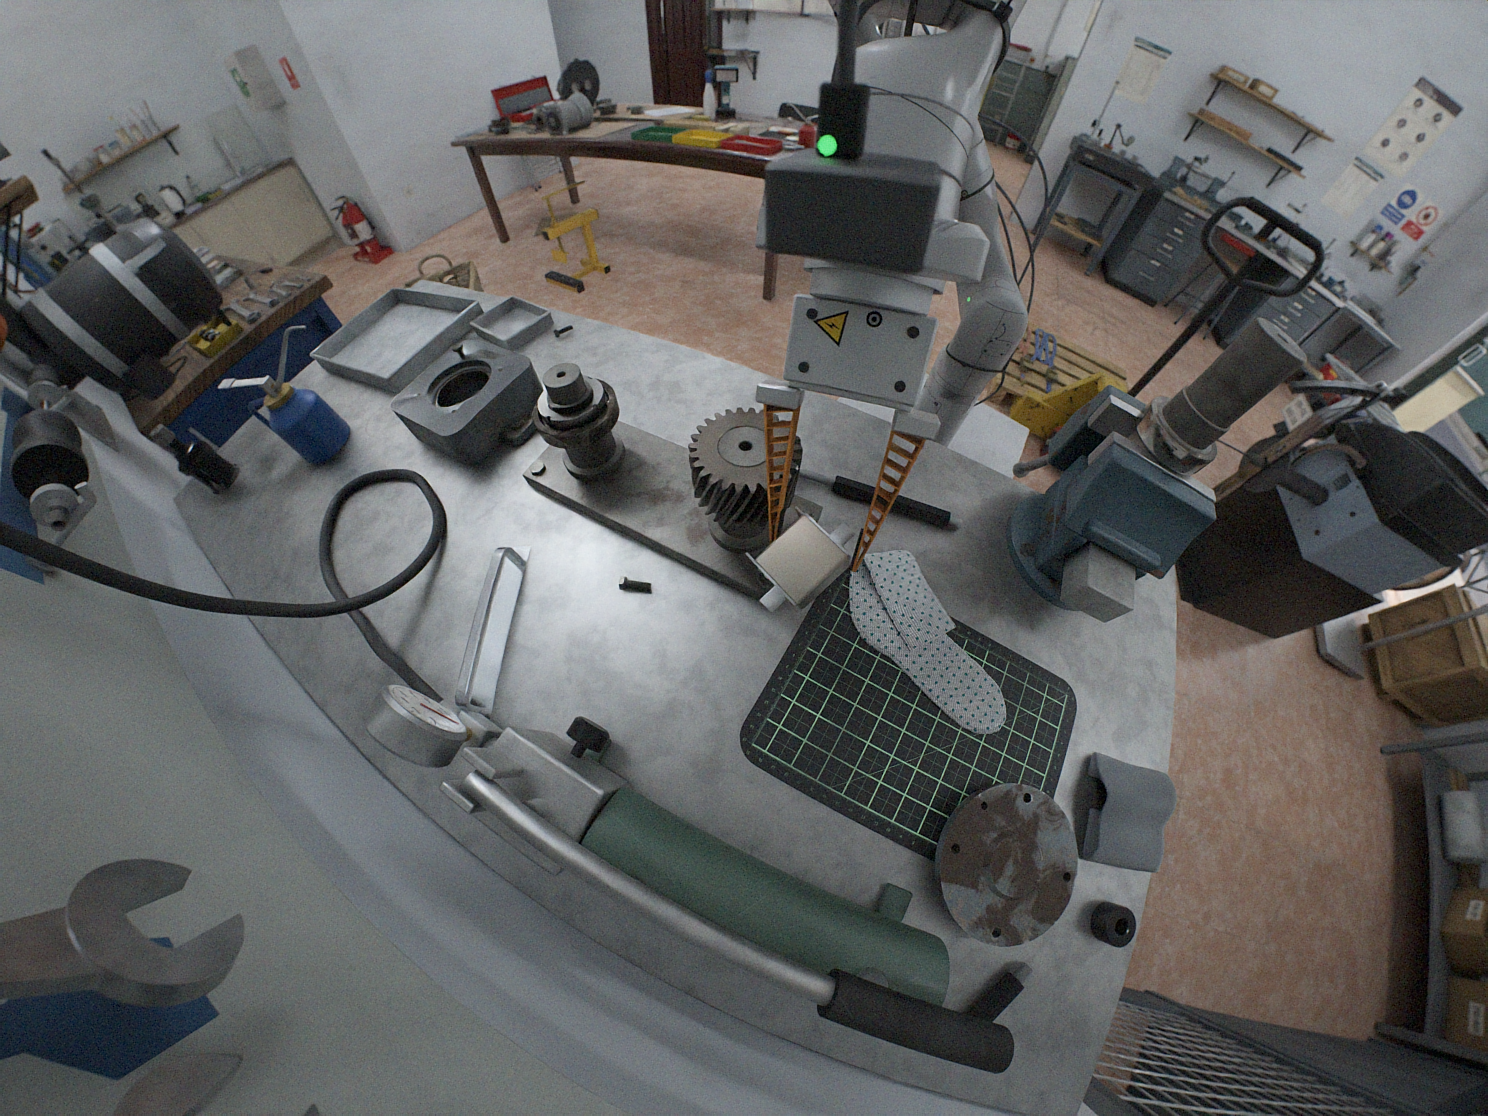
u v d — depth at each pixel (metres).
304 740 0.268
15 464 0.114
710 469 0.300
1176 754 1.133
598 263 2.203
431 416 0.423
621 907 0.281
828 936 0.221
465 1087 0.095
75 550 0.159
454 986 0.157
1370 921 0.761
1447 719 0.984
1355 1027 0.585
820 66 2.677
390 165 2.019
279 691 0.299
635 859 0.235
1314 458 0.941
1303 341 2.077
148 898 0.060
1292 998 0.698
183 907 0.080
